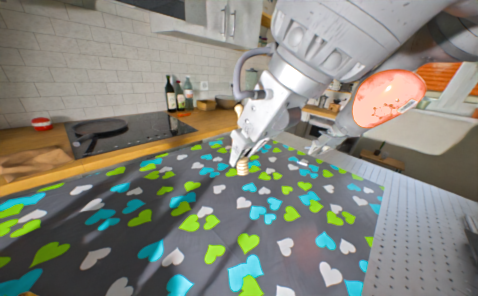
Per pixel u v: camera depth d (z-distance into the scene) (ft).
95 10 2.899
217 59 5.119
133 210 1.441
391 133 6.200
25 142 2.373
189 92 4.479
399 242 1.420
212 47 4.835
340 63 0.378
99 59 3.178
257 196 1.752
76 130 2.810
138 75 3.750
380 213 1.710
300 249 1.273
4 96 2.558
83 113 3.312
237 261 1.150
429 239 1.478
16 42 2.453
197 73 4.806
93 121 3.200
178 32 3.205
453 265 1.282
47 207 1.384
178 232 1.299
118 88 3.572
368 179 2.274
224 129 3.728
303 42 0.361
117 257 1.098
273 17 0.452
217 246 1.230
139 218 1.376
